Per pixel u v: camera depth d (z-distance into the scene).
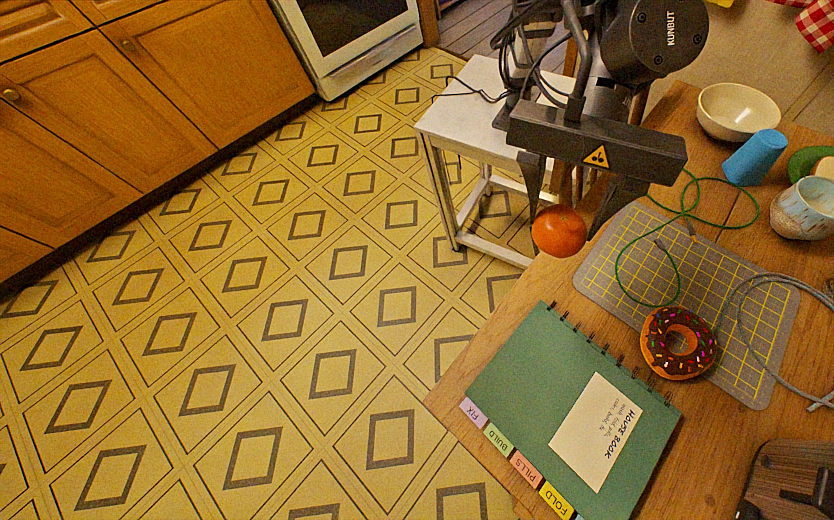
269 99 1.717
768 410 0.451
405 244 1.455
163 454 1.060
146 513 0.982
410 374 1.169
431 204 1.569
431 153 0.923
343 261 1.418
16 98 1.078
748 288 0.537
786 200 0.554
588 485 0.398
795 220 0.542
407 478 1.011
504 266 1.385
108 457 1.060
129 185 1.443
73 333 1.280
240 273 1.400
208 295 1.350
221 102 1.556
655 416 0.435
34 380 1.191
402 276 1.373
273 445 1.066
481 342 0.509
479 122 0.863
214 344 1.243
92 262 1.448
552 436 0.426
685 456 0.426
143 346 1.246
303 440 1.071
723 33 1.189
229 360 1.211
